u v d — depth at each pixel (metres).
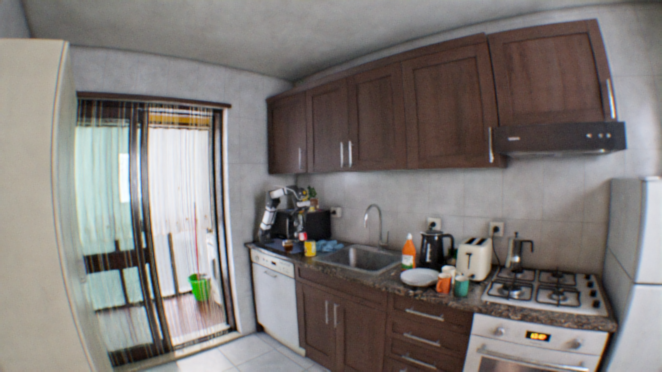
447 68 1.324
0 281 0.478
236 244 2.283
